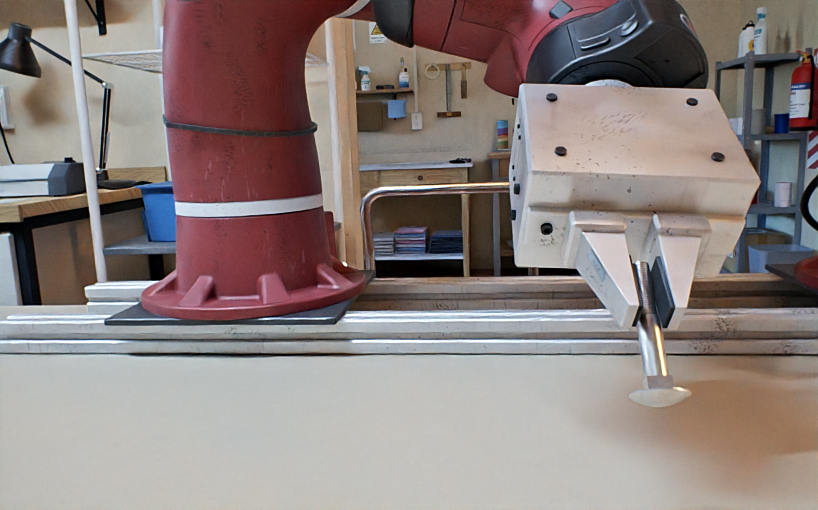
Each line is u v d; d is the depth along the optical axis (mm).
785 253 3404
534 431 394
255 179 556
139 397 473
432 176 4238
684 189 309
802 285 594
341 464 362
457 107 4729
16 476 363
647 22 367
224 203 557
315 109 1849
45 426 429
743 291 642
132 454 384
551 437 385
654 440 376
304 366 526
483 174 4788
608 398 438
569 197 317
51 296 1484
